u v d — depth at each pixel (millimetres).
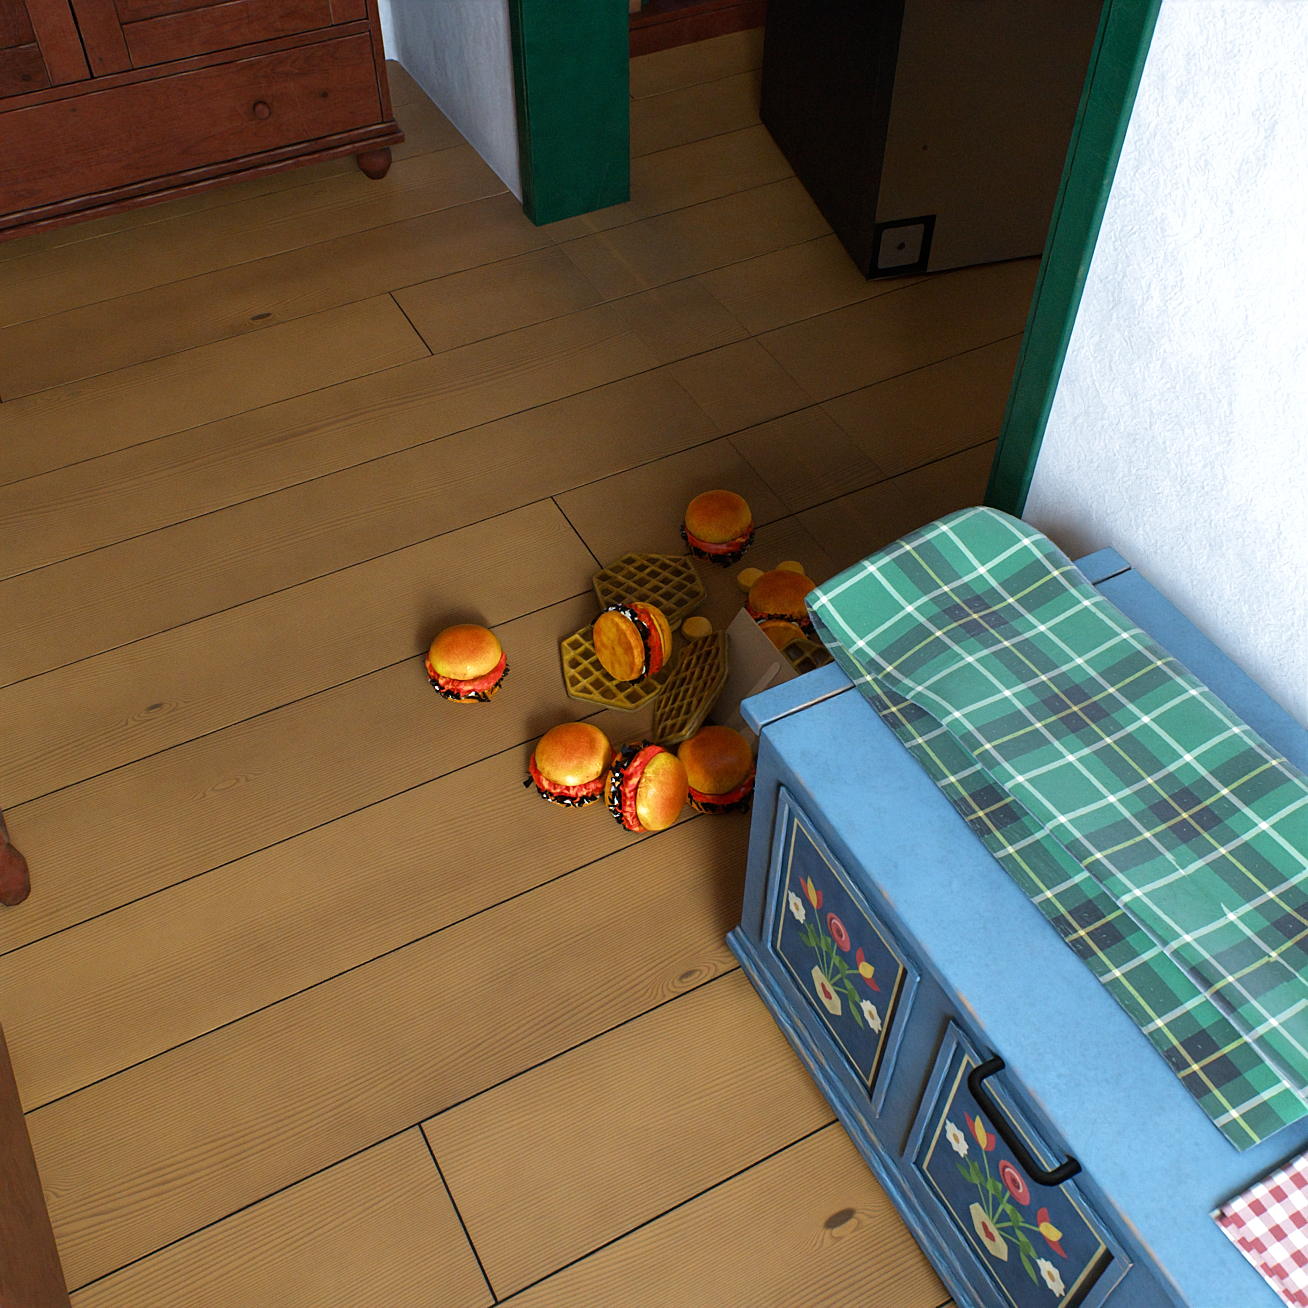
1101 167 1469
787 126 3153
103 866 1962
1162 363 1514
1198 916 1222
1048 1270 1307
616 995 1837
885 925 1357
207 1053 1780
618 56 2849
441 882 1948
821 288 2893
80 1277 1600
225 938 1888
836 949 1502
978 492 2486
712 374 2702
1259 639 1530
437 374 2696
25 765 2076
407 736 2117
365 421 2602
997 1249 1398
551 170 2954
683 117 3354
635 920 1911
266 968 1859
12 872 1868
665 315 2827
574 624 2270
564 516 2439
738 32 3647
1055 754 1340
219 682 2184
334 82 2935
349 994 1835
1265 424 1415
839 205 2946
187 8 2706
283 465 2520
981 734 1347
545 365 2717
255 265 2933
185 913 1913
